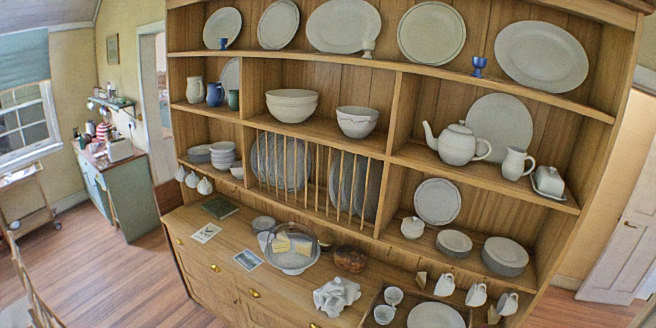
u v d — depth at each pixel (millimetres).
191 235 1443
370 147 985
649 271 1864
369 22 1033
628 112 1681
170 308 1819
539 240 1023
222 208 1702
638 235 1822
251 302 1384
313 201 1245
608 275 2058
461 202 1166
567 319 2044
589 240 2176
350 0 1040
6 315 771
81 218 2461
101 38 2284
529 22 797
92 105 2354
